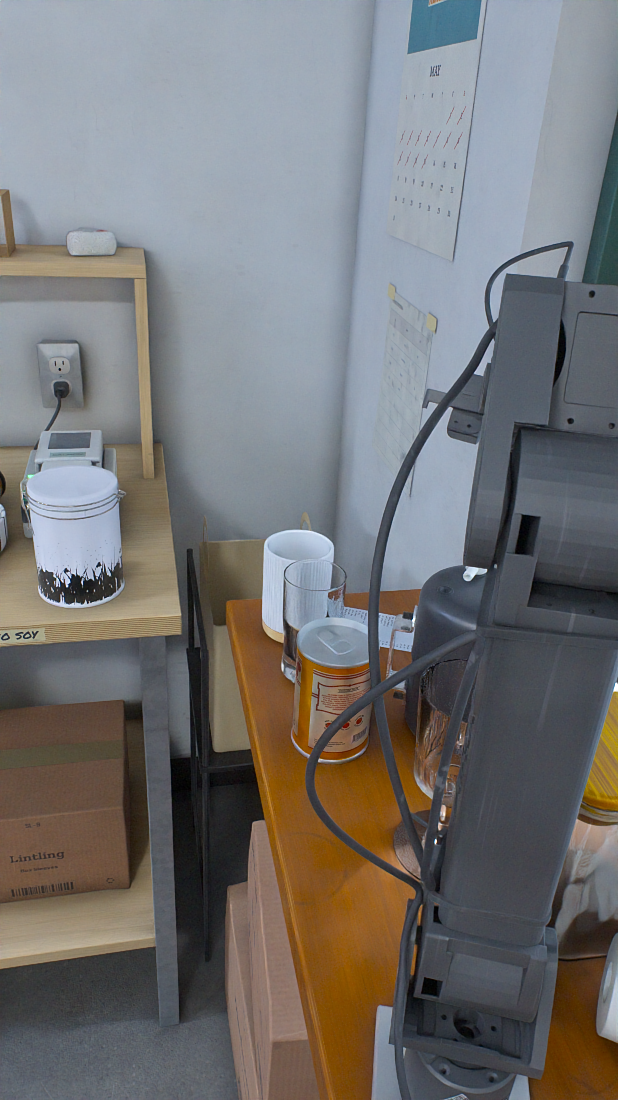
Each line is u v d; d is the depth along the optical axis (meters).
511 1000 0.408
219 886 1.711
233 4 1.216
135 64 1.227
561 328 0.387
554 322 0.305
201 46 1.233
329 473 1.625
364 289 1.380
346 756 0.718
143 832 1.521
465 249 0.956
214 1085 1.362
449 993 0.415
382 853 0.634
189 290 1.401
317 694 0.687
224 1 1.212
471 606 0.676
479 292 0.923
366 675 0.684
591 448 0.298
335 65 1.282
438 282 1.045
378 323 1.310
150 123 1.269
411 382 1.160
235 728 1.327
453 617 0.671
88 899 1.386
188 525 1.617
